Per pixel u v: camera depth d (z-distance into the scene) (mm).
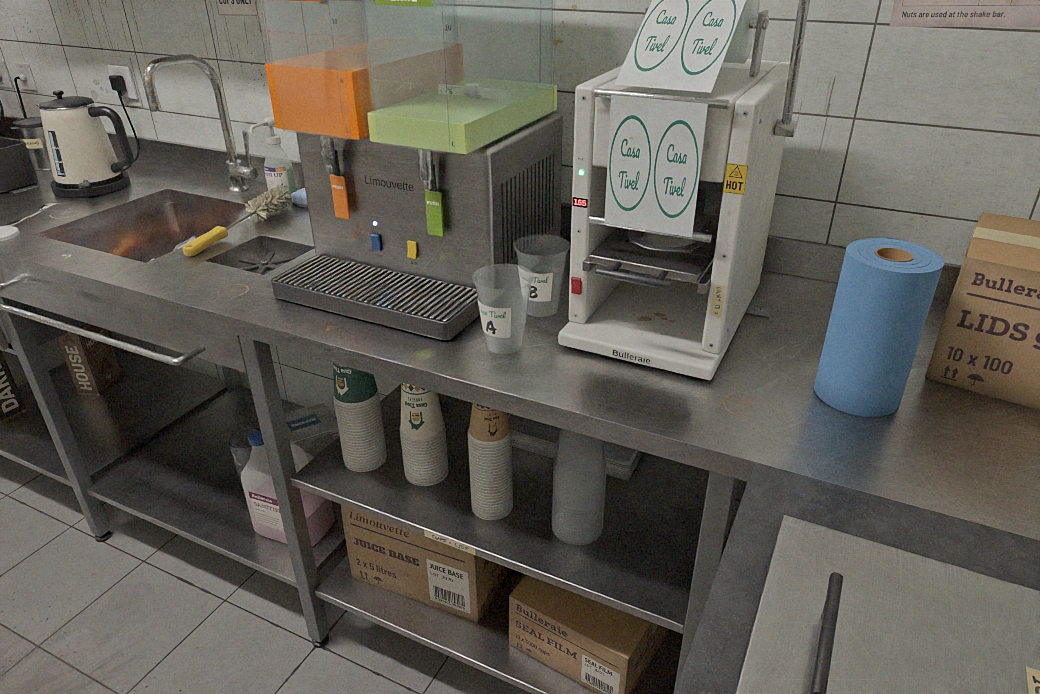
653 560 1284
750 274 1204
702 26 982
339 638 1759
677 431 981
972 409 1022
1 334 1713
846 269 955
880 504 857
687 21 994
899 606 713
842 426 989
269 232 1621
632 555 1294
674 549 1306
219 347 1357
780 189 1362
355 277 1326
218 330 1334
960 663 658
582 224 1095
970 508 850
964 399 1043
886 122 1234
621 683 1362
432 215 1229
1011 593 726
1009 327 997
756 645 675
